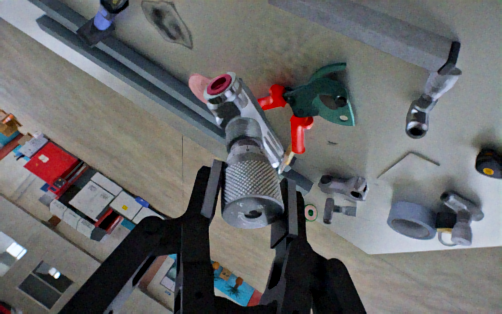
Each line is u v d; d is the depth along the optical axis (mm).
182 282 97
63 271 13360
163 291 15234
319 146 685
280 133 730
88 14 768
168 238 116
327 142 656
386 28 356
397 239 848
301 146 673
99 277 95
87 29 706
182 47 663
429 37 353
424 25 359
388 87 457
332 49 456
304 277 117
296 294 106
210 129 851
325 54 471
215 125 860
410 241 816
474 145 457
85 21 787
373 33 353
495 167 440
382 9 370
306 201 980
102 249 15434
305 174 832
